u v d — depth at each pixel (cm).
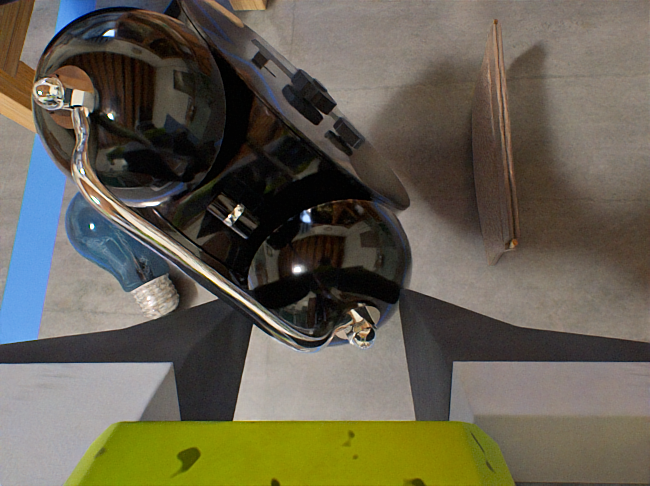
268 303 12.5
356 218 12.2
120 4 40.4
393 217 13.2
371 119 34.3
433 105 33.8
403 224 32.1
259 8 37.7
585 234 30.1
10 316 35.3
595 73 32.4
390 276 12.4
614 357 7.2
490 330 8.5
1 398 6.2
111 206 8.2
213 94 11.0
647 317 28.5
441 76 34.2
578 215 30.4
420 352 9.5
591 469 5.9
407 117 33.9
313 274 11.7
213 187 12.9
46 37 40.9
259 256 12.5
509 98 33.0
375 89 34.8
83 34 10.2
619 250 29.6
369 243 12.0
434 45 34.8
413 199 32.4
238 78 12.1
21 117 32.4
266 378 31.3
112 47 10.0
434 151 33.0
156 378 6.5
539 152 31.8
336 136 15.9
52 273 35.6
